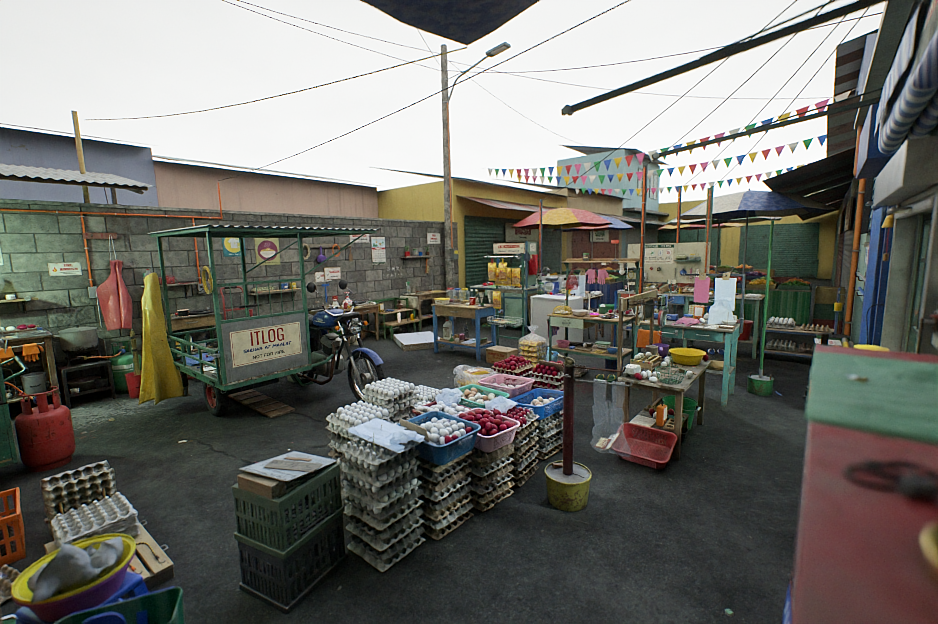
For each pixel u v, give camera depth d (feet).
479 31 6.385
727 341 13.107
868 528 1.542
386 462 6.782
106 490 8.126
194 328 18.680
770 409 13.074
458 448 7.515
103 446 11.563
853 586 1.285
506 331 26.342
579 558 7.002
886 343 7.388
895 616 1.179
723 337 13.179
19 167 14.380
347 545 7.439
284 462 6.646
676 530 7.634
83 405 14.821
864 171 9.652
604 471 9.692
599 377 16.503
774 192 22.030
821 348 4.151
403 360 19.927
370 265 25.715
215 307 11.313
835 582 1.301
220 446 11.402
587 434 11.623
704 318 14.565
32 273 14.722
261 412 13.617
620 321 10.558
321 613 6.048
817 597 1.248
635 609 5.996
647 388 10.369
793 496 8.575
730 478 9.284
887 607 1.208
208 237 11.064
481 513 8.254
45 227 14.887
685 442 11.022
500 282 19.131
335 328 13.714
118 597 5.259
